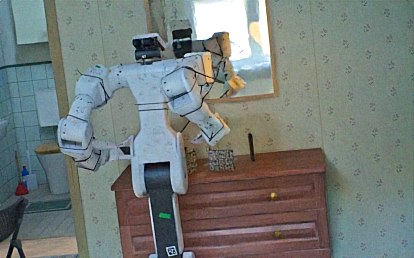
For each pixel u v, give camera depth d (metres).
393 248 4.524
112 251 4.656
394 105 4.400
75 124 3.602
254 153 4.502
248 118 4.474
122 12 4.438
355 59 4.379
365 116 4.422
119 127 4.539
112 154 3.946
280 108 4.452
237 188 4.057
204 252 4.122
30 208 7.836
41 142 8.783
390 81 4.382
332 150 4.465
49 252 6.391
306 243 4.073
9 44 8.650
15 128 8.782
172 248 3.827
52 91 8.542
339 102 4.421
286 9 4.366
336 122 4.439
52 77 8.662
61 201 7.976
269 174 4.021
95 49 4.482
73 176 4.592
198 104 3.456
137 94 3.750
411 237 4.506
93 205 4.622
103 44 4.474
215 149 4.516
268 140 4.485
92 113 4.539
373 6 4.328
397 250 4.524
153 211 3.796
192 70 3.458
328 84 4.411
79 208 4.619
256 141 4.491
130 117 4.526
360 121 4.428
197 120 3.517
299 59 4.402
